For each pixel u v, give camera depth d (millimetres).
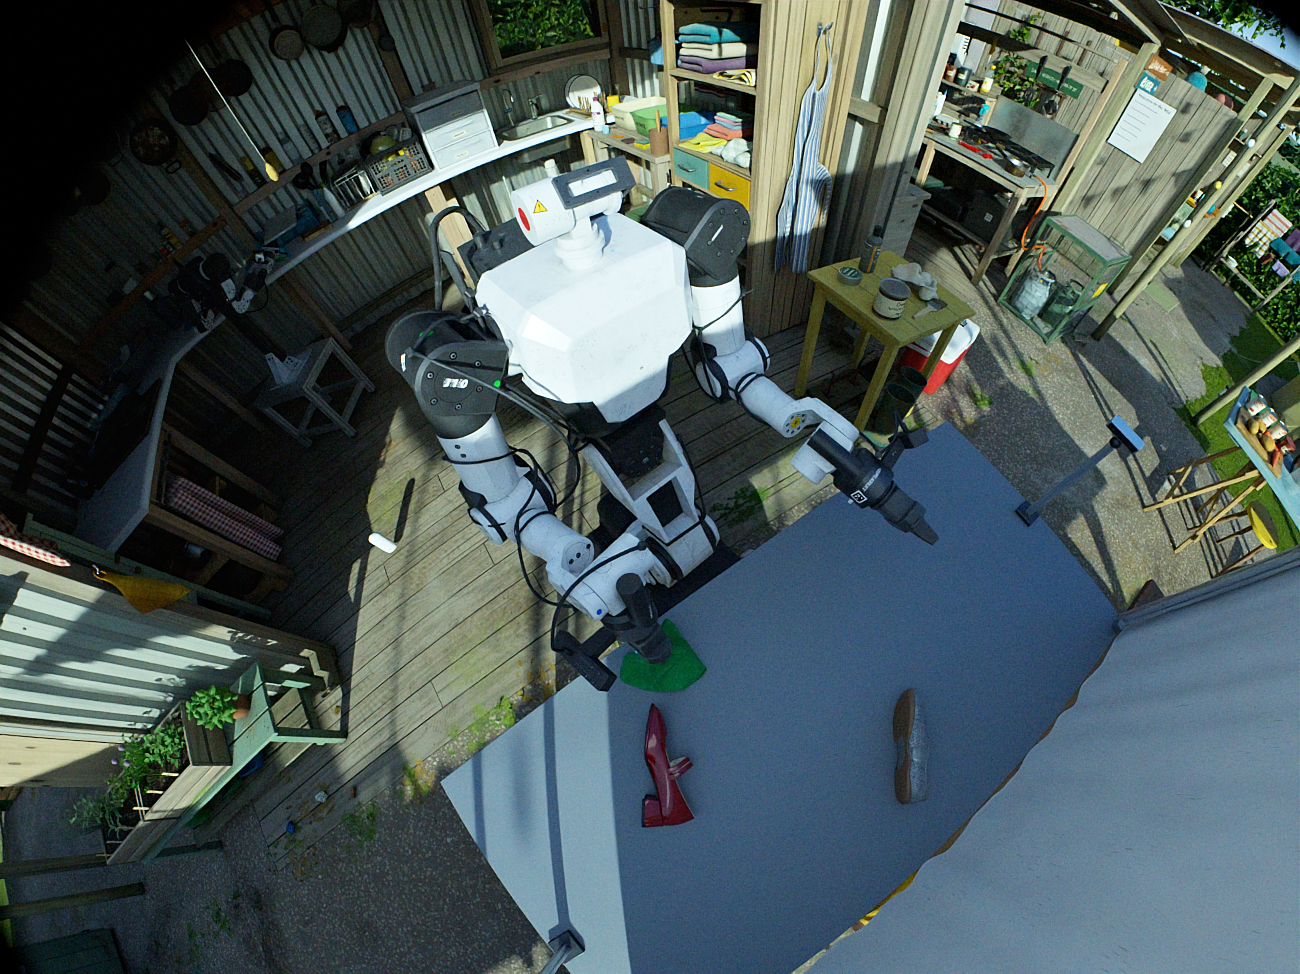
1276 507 2133
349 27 664
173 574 1113
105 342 866
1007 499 1071
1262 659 457
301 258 1240
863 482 678
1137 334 2542
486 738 1522
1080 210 2383
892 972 580
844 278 1321
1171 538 1934
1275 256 2668
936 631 956
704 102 1516
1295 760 297
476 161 1431
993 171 1750
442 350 361
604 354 483
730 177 1296
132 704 783
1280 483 1196
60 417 712
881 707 904
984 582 996
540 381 477
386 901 1294
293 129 910
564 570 556
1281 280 2802
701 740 872
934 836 827
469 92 1215
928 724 896
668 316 502
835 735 884
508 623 1654
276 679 1235
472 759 835
